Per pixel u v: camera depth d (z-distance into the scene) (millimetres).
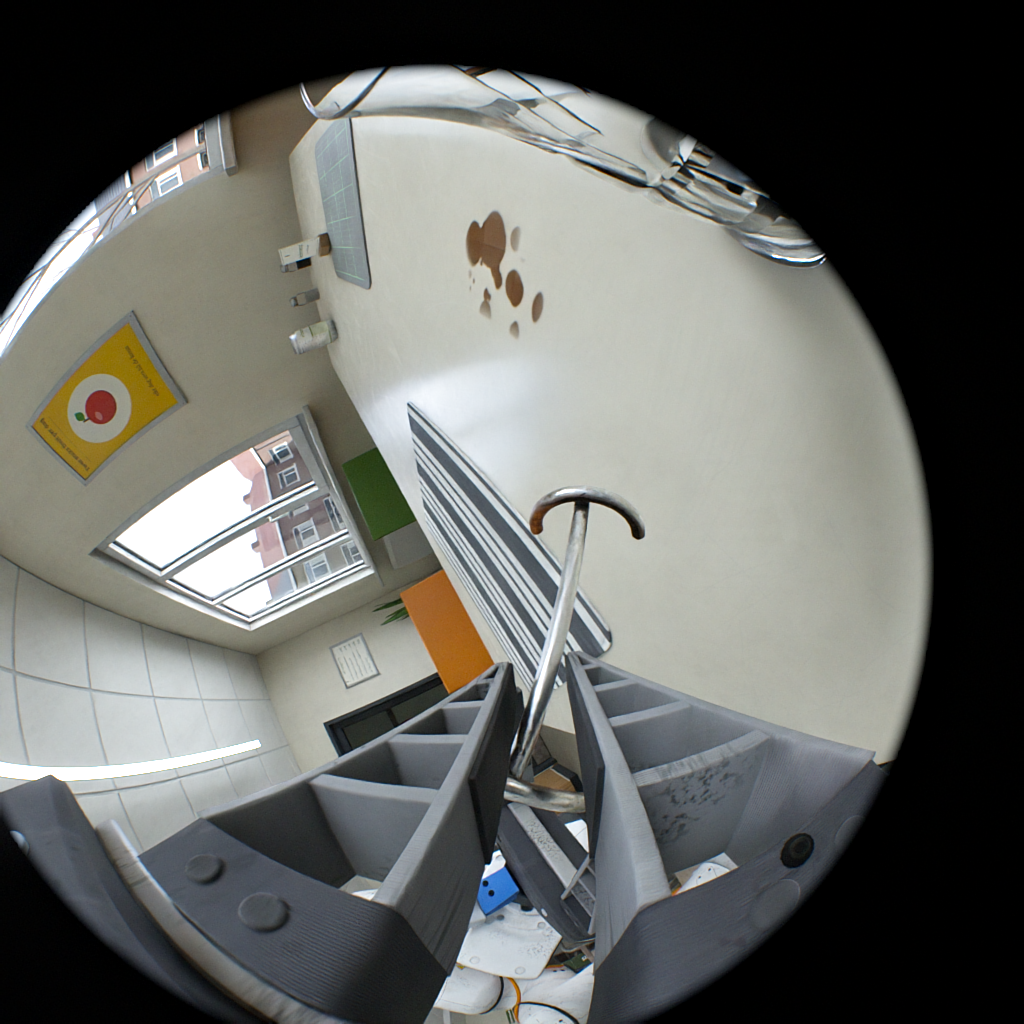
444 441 325
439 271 163
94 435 586
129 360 499
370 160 99
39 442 365
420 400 337
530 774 153
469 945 96
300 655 3491
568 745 2493
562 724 350
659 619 141
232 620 2498
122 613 1439
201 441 984
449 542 498
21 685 363
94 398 486
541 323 123
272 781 2326
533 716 71
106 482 776
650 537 129
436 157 69
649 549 133
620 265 64
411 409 375
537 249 90
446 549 537
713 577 98
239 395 925
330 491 1831
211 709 2085
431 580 1113
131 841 559
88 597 1106
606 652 205
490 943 95
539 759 3153
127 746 990
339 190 171
